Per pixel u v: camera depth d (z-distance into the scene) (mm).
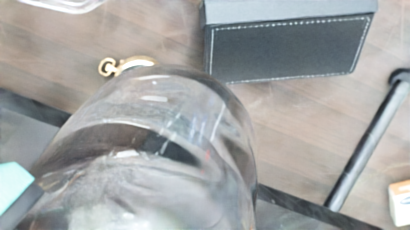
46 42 413
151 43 422
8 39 408
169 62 433
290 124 478
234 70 422
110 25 410
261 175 507
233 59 412
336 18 391
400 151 509
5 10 396
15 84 430
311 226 419
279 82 453
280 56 415
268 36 397
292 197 434
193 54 431
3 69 421
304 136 487
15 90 432
